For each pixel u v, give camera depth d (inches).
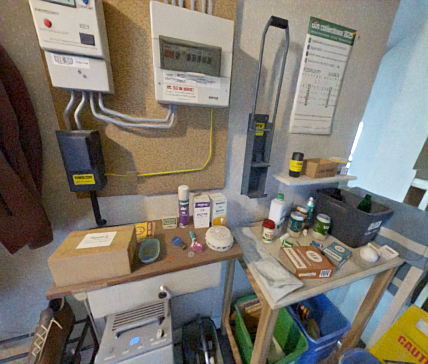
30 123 18.89
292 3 24.32
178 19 17.83
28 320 27.87
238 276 40.70
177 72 19.39
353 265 26.78
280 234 33.41
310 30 26.31
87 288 17.21
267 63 26.05
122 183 24.62
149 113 22.71
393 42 49.81
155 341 25.26
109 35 18.93
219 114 25.67
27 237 17.92
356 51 30.21
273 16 21.85
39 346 21.72
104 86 18.45
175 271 20.07
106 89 18.59
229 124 27.40
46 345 22.19
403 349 29.11
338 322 37.69
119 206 26.29
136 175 24.19
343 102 33.10
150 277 19.55
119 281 18.13
